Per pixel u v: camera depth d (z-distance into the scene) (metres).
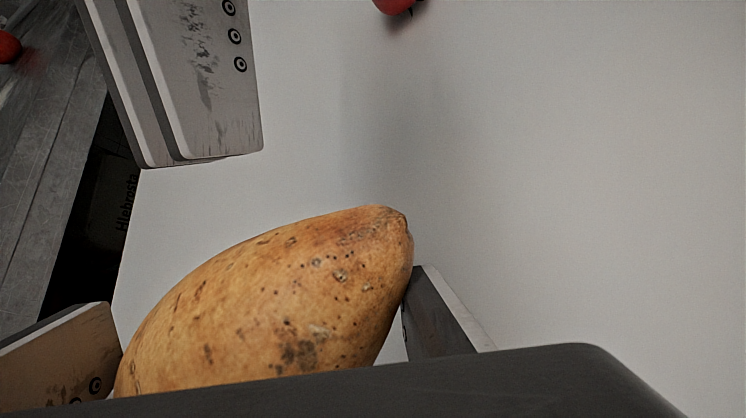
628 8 0.299
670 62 0.268
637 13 0.294
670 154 0.247
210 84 0.083
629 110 0.270
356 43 0.460
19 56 0.760
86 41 0.671
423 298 0.072
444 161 0.334
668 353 0.212
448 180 0.324
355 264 0.070
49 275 0.535
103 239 0.920
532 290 0.259
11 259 0.482
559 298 0.249
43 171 0.546
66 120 0.625
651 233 0.237
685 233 0.228
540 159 0.290
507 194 0.293
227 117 0.086
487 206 0.298
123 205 0.986
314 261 0.069
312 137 0.437
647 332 0.220
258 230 0.426
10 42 0.748
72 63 0.635
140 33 0.073
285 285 0.067
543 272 0.260
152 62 0.074
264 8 0.618
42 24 0.761
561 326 0.243
